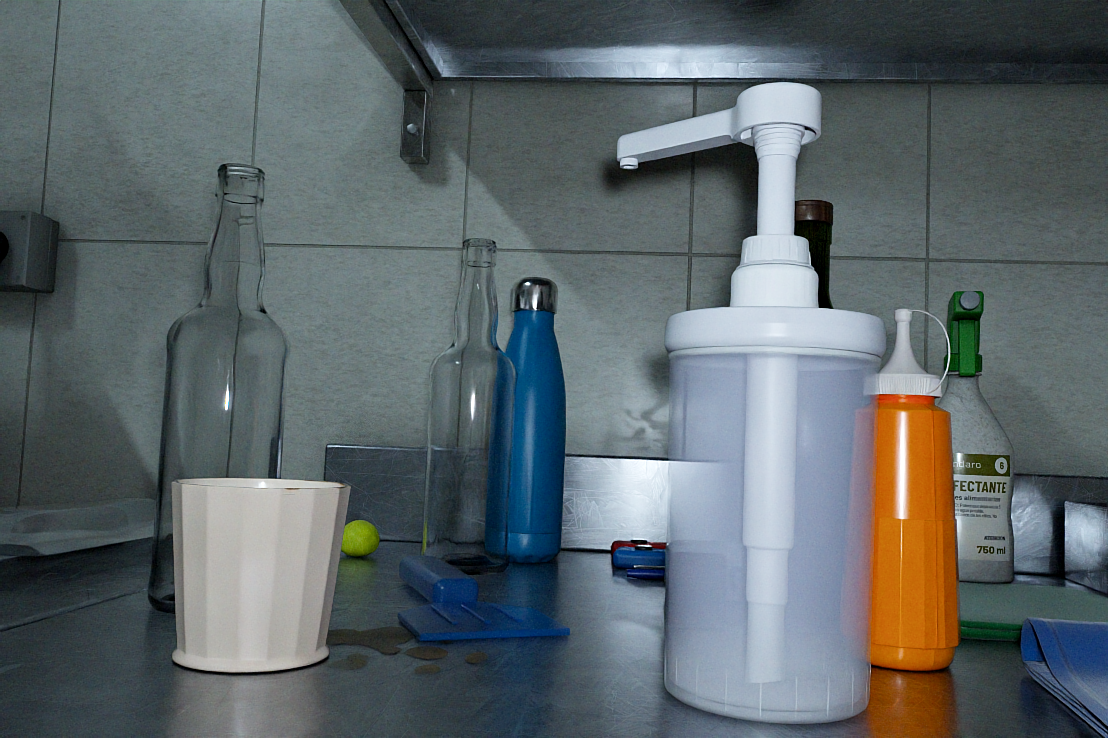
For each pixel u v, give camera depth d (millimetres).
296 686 430
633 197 1044
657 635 576
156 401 1076
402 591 695
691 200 1039
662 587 764
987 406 894
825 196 1025
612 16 929
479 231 1058
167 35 1111
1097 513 850
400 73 998
